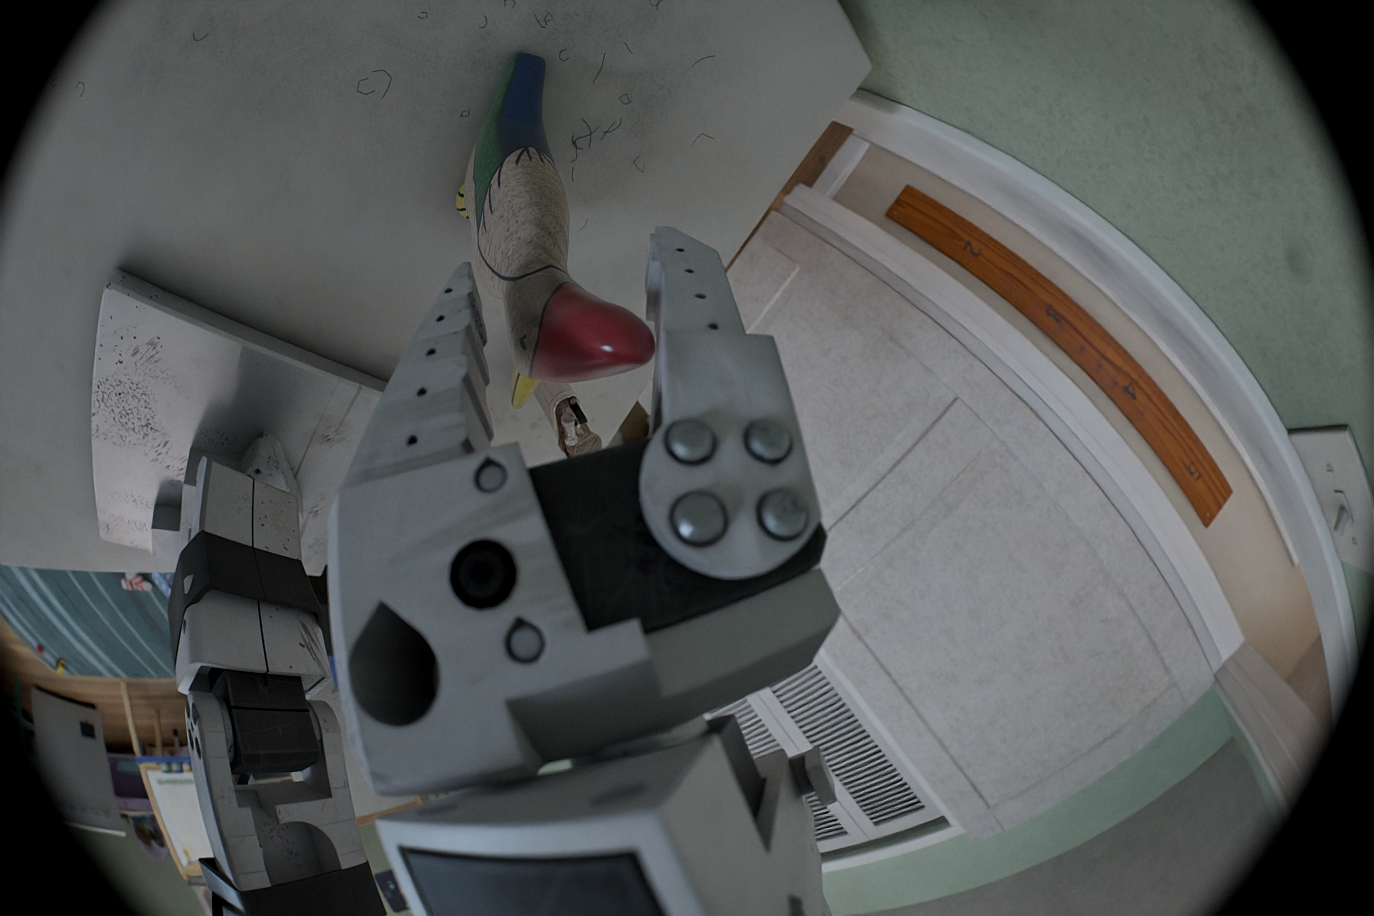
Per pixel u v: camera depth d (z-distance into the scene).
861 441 1.088
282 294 0.113
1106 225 0.145
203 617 0.061
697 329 0.075
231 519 0.091
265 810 0.050
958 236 0.986
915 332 0.995
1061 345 0.808
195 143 0.052
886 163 1.126
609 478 0.055
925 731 0.876
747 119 0.176
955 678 0.854
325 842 0.060
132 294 0.056
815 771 0.052
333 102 0.080
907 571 0.981
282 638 0.085
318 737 0.078
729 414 0.054
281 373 0.122
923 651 0.924
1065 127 0.118
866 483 1.077
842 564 1.098
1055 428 0.779
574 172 0.156
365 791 1.302
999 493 0.842
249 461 0.123
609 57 0.123
